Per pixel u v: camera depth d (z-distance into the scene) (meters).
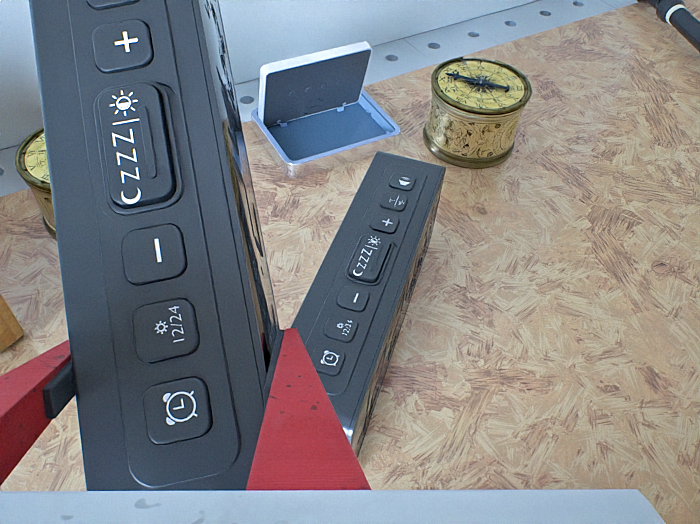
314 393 0.120
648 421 0.324
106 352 0.135
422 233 0.318
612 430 0.320
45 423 0.126
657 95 0.544
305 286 0.377
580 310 0.374
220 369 0.134
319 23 0.532
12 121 0.445
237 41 0.500
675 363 0.350
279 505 0.055
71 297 0.137
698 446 0.316
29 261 0.381
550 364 0.346
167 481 0.129
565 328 0.364
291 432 0.105
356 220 0.319
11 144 0.456
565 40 0.605
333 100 0.489
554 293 0.382
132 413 0.131
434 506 0.055
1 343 0.326
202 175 0.144
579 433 0.318
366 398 0.261
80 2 0.151
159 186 0.139
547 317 0.369
